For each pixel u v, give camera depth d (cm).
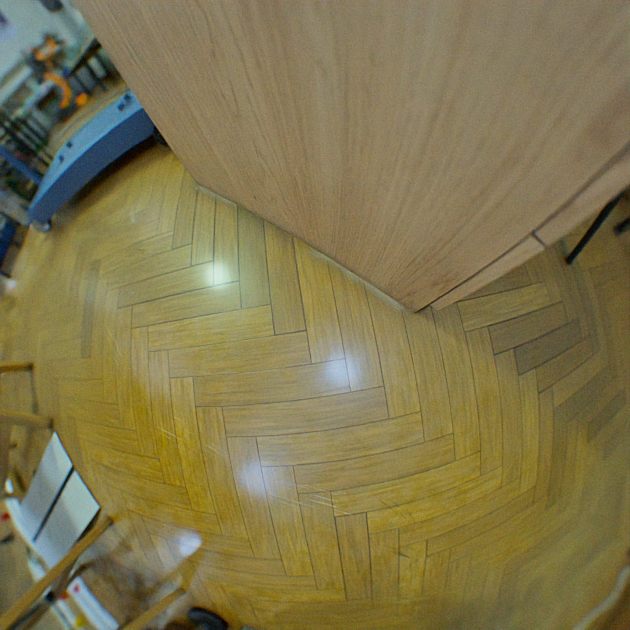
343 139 17.0
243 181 36.8
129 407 39.8
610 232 33.7
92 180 68.8
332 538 28.7
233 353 40.5
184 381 40.1
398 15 5.2
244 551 28.9
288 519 30.8
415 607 17.9
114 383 41.7
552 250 37.0
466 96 7.6
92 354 44.6
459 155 11.4
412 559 24.3
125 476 35.2
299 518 30.7
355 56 9.3
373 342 38.1
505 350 33.9
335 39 8.6
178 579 25.4
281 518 31.0
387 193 19.6
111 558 26.2
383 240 26.8
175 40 11.9
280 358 39.3
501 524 22.4
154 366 41.7
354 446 33.7
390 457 32.3
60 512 26.7
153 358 42.2
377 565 25.1
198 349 41.5
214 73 15.9
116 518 31.4
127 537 29.5
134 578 24.1
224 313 42.8
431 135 11.6
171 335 43.0
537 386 30.4
